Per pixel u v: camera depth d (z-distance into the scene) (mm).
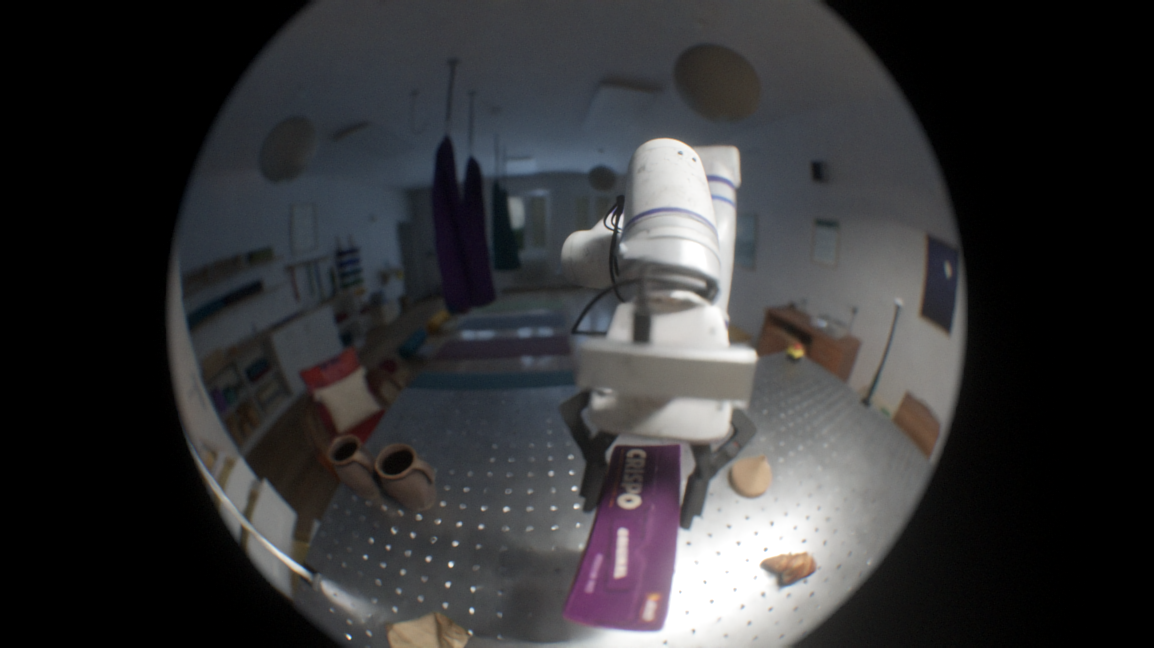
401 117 1769
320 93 710
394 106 1502
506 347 3238
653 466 172
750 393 728
